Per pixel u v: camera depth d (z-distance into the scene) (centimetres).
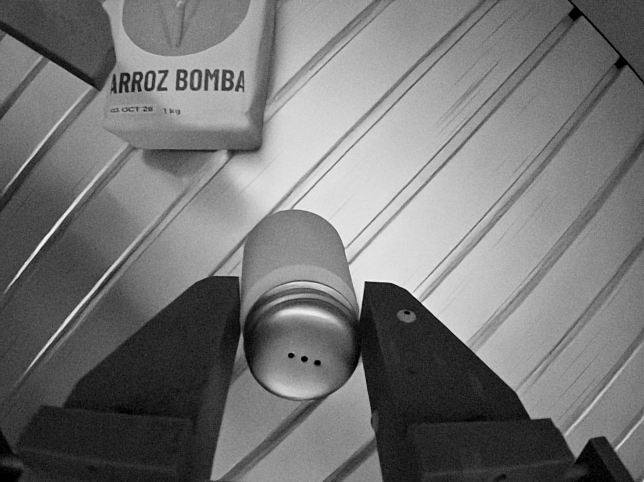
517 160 28.6
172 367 10.1
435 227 28.6
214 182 28.6
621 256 28.6
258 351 12.3
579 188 28.6
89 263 28.7
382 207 28.6
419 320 12.7
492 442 7.6
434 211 28.6
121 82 22.4
